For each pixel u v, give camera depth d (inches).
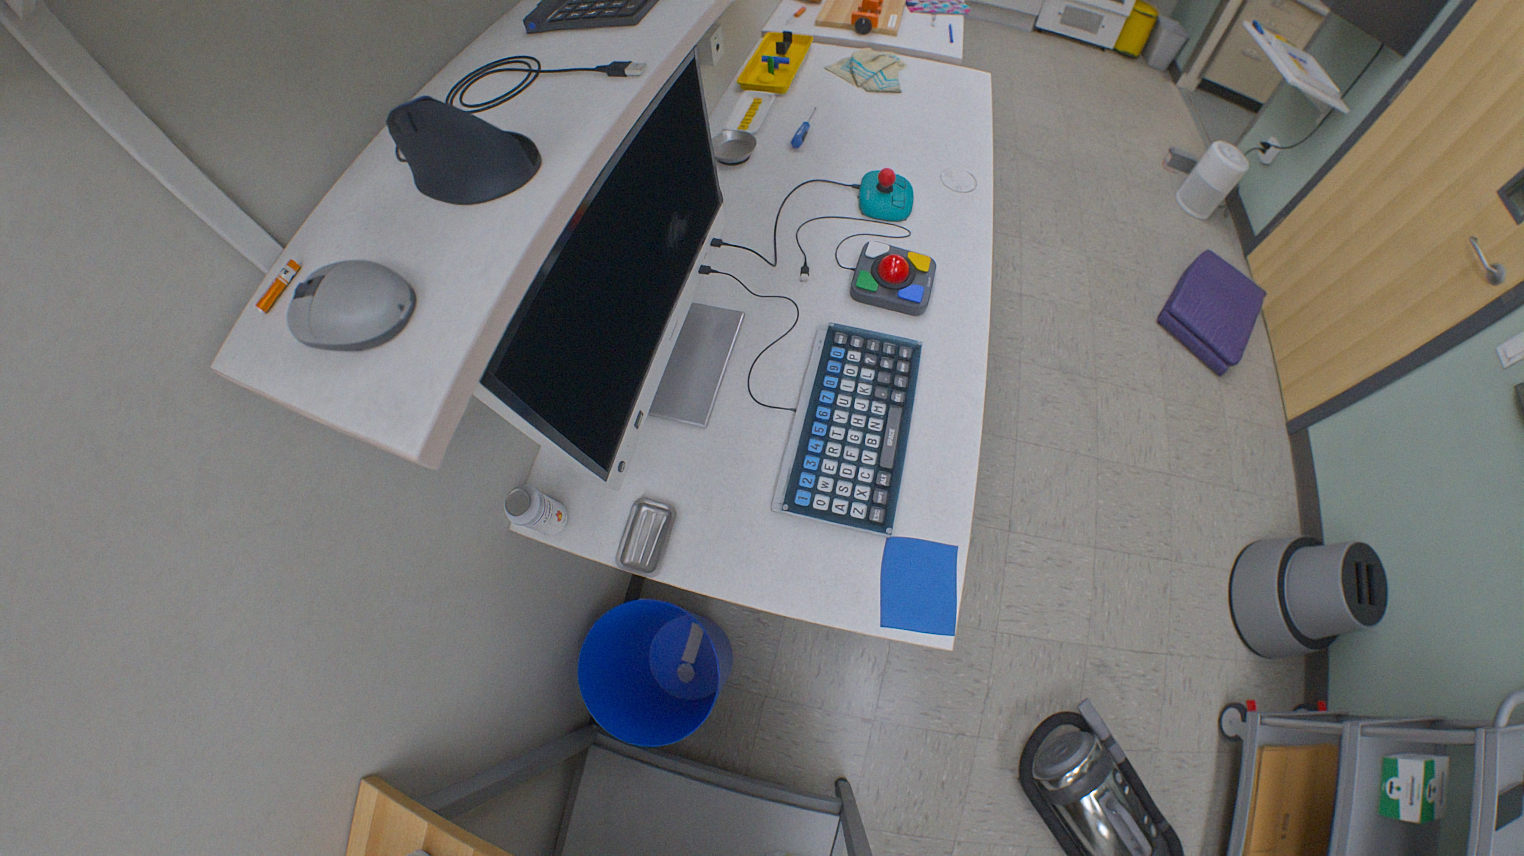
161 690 7.59
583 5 15.12
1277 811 32.94
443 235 10.56
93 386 6.06
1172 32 93.33
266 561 11.90
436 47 14.31
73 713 4.76
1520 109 20.57
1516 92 20.53
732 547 27.01
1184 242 75.91
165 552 8.25
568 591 36.24
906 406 29.78
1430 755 21.65
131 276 6.66
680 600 52.65
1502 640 21.11
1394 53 37.12
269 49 8.43
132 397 7.17
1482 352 28.83
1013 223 75.95
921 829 42.09
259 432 11.43
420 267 10.15
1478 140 26.88
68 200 4.62
